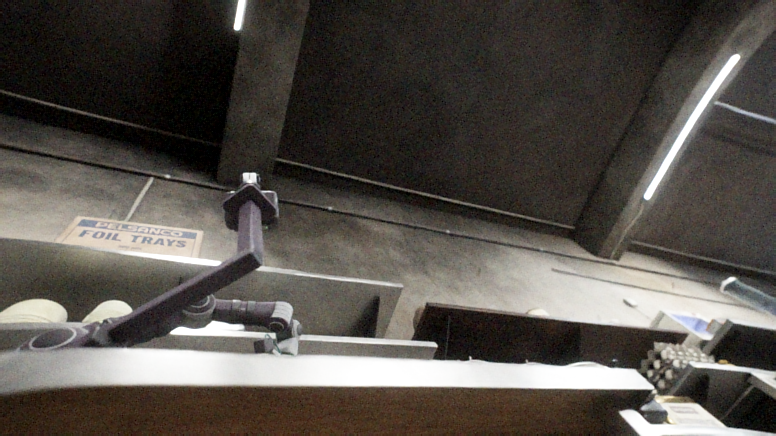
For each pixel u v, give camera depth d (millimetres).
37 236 1437
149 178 2149
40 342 578
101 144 2351
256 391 390
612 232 3641
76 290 1055
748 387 1625
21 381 306
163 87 2438
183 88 2472
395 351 1085
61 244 1007
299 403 414
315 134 2829
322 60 2637
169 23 2312
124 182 2014
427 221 3059
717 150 4128
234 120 2286
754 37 3141
